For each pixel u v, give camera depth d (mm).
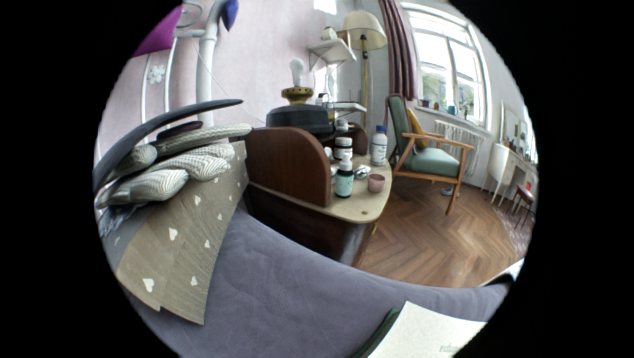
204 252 67
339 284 73
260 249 99
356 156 483
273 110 246
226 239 103
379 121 1517
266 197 299
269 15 214
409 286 68
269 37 281
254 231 120
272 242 110
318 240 265
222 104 65
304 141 183
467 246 406
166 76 86
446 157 683
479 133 745
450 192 900
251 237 111
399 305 50
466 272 272
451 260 388
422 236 599
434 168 694
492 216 480
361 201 230
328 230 235
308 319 50
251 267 82
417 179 1280
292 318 50
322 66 615
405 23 516
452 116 918
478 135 715
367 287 70
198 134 62
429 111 1080
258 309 53
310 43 462
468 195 877
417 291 59
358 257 254
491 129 569
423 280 364
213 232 87
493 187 744
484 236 381
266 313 52
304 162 198
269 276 78
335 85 814
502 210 441
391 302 54
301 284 73
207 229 79
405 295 57
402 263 480
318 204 219
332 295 65
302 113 222
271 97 410
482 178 878
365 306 55
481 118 689
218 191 108
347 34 458
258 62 306
